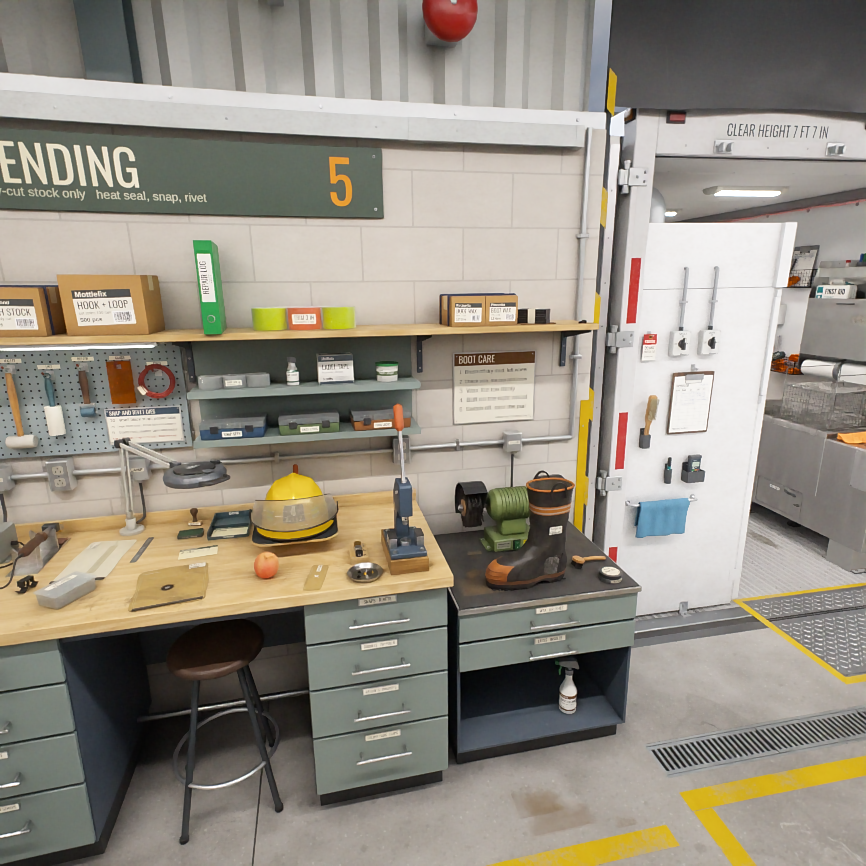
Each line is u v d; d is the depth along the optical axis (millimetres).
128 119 1872
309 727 2398
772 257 2756
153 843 1928
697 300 2728
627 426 2696
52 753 1709
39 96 1809
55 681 1656
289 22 2094
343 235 2150
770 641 2944
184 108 1897
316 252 2144
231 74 2094
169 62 2018
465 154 2173
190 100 1952
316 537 1937
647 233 2475
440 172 2170
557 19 2281
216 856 1879
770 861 1855
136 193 1961
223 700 2529
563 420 2548
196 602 1691
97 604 1691
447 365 2366
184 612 1659
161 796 2098
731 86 2347
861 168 3296
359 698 1895
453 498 2527
